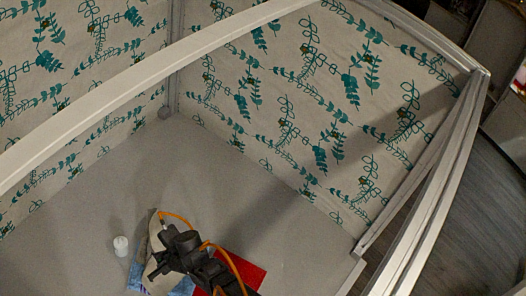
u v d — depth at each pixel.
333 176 1.295
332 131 1.155
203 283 0.997
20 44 0.868
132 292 1.330
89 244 1.391
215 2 1.052
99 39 1.061
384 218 1.206
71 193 1.469
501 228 2.421
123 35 1.119
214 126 1.550
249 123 1.402
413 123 0.901
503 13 1.825
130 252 1.382
